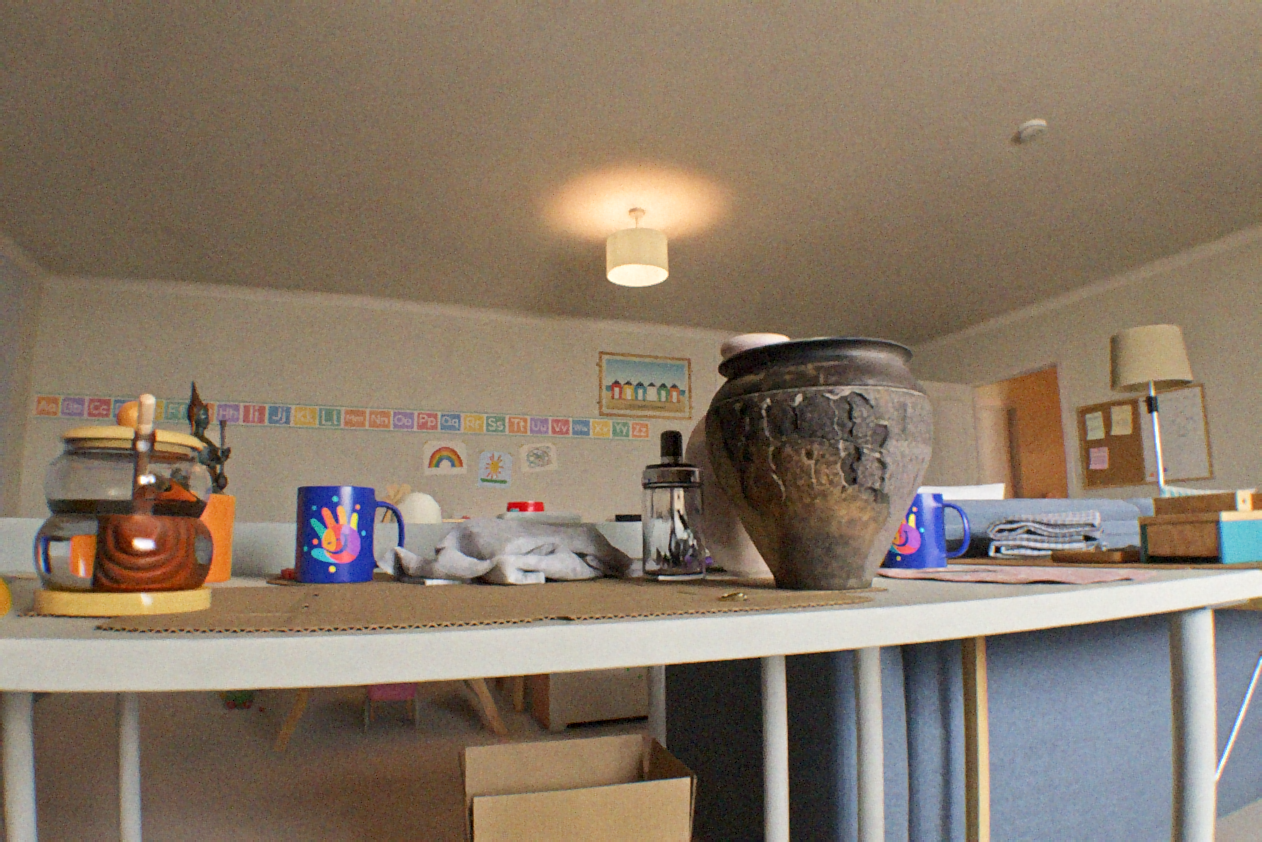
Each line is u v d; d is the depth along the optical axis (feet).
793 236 13.661
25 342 13.840
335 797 6.896
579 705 9.632
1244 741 5.109
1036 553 3.684
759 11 7.594
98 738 8.404
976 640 3.907
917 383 1.915
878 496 1.828
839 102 9.303
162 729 9.047
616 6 7.520
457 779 7.550
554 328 18.399
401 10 7.463
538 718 10.085
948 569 2.819
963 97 9.090
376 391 16.699
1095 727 4.510
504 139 10.172
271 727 9.453
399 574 2.544
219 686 1.106
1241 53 7.635
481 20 7.687
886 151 10.534
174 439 1.452
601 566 2.567
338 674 1.170
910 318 18.962
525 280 15.872
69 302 14.656
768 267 15.255
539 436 17.881
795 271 15.501
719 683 5.204
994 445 23.364
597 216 12.722
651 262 11.914
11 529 2.808
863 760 3.585
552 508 17.750
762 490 1.892
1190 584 1.934
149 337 15.161
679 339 19.584
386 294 16.656
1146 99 8.838
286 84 8.653
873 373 1.828
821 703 4.043
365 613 1.447
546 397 18.080
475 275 15.531
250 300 16.002
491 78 8.751
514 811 3.796
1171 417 14.280
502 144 10.304
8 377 13.160
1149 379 8.416
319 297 16.482
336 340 16.542
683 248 14.193
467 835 3.904
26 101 8.403
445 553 2.343
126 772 4.152
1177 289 14.221
